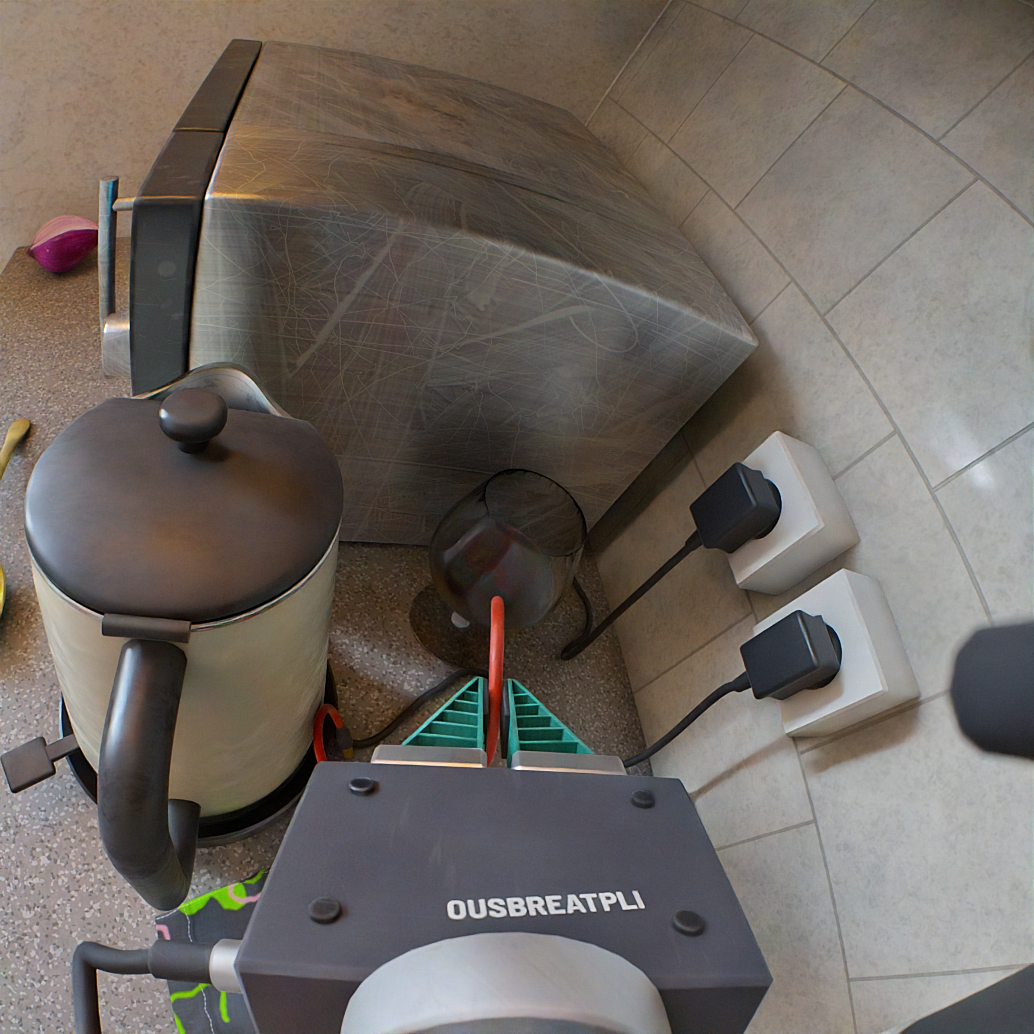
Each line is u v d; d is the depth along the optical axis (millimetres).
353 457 344
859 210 219
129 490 166
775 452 300
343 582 437
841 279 254
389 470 363
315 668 275
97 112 261
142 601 166
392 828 133
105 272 247
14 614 334
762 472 312
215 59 252
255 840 374
